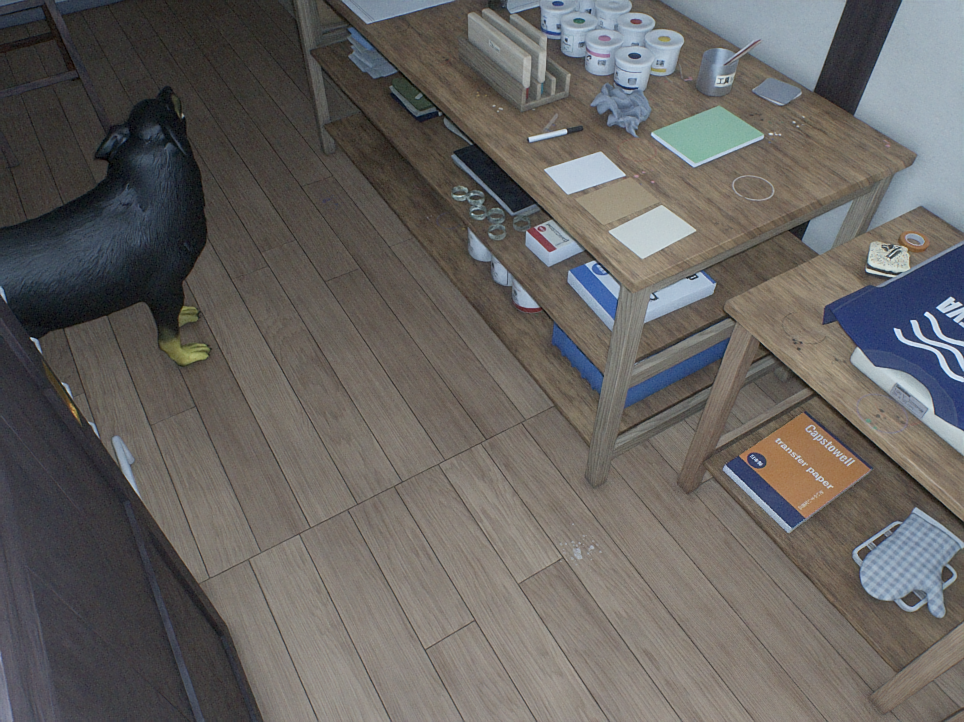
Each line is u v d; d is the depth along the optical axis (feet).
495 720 5.462
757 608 6.004
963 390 4.043
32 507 2.332
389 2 7.073
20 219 9.128
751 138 5.583
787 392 7.420
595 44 6.050
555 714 5.489
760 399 7.361
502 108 5.905
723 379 5.528
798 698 5.563
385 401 7.342
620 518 6.521
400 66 6.413
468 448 6.990
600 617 5.956
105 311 6.635
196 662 3.977
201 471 6.823
